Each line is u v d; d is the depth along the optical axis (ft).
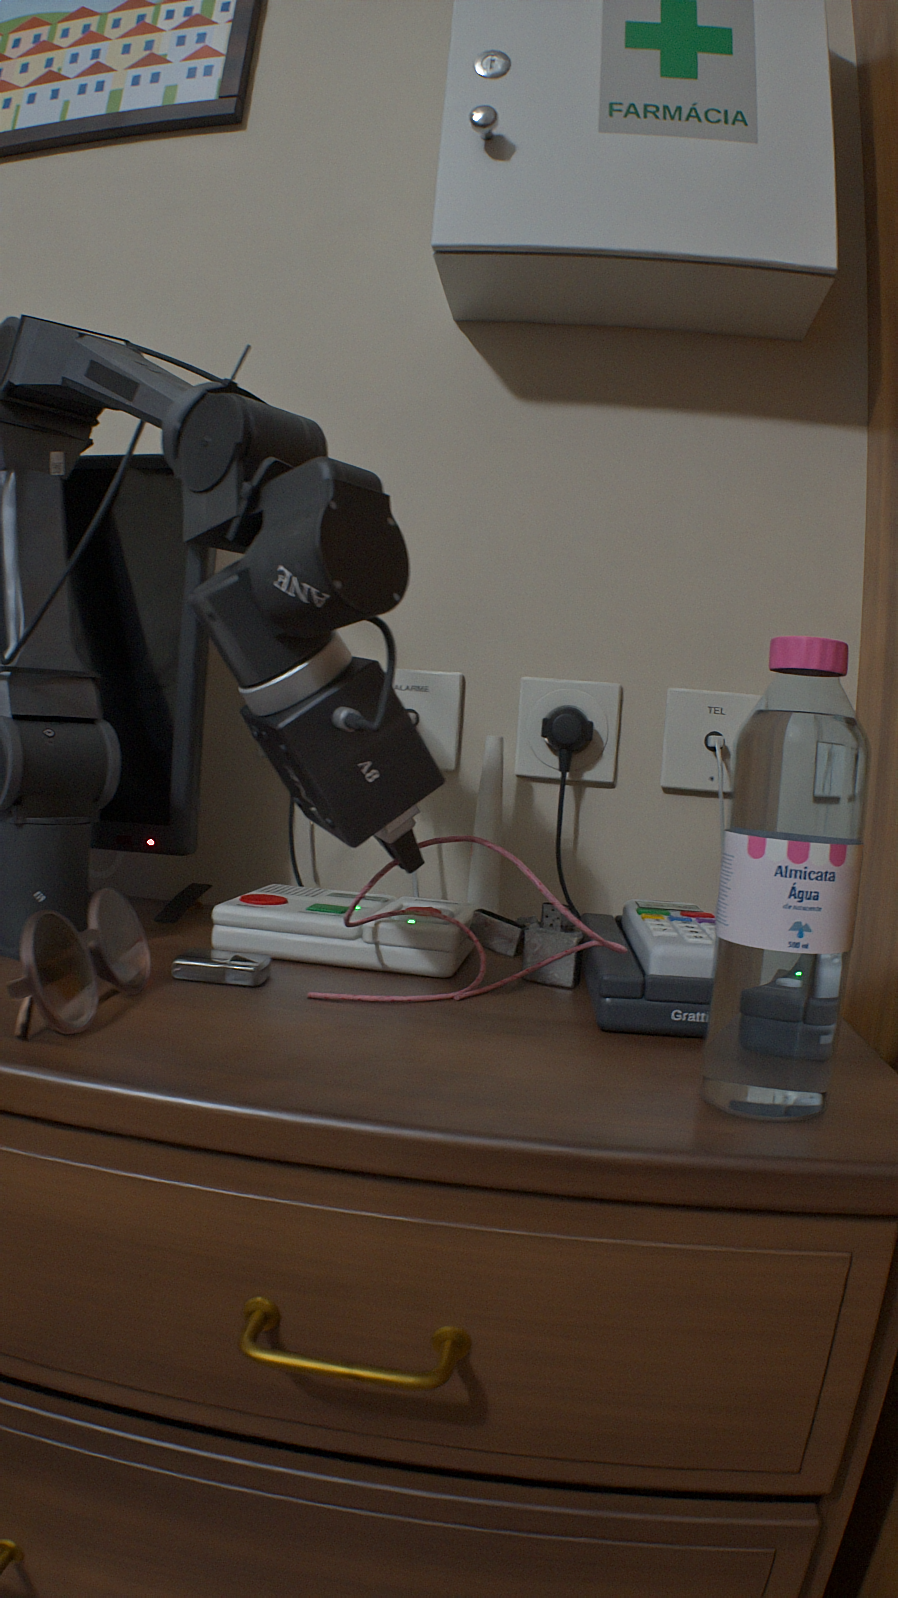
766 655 2.580
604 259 2.151
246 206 2.639
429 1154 1.267
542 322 2.564
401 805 1.647
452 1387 1.312
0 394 1.991
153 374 1.691
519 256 2.176
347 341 2.641
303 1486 1.371
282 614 1.440
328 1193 1.317
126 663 2.344
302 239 2.629
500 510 2.633
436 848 2.733
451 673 2.660
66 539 2.152
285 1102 1.322
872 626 2.425
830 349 2.480
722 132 2.042
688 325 2.481
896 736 2.188
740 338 2.509
